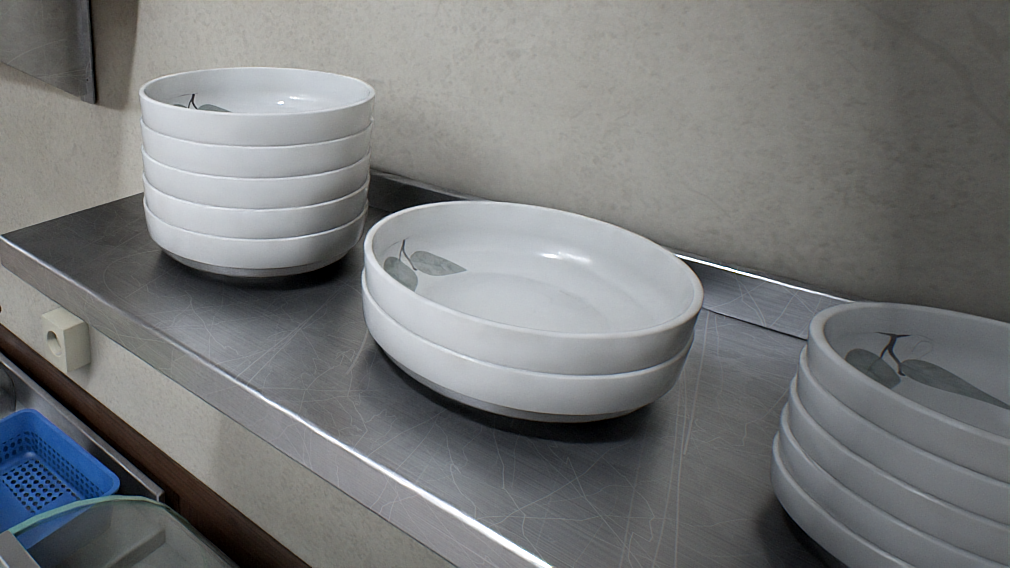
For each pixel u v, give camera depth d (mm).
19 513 966
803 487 240
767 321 386
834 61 351
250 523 824
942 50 323
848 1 342
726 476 281
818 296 366
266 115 392
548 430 309
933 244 340
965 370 250
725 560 244
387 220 395
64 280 461
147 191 459
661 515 263
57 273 468
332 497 711
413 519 282
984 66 315
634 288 365
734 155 391
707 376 346
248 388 344
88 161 909
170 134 420
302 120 396
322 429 313
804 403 242
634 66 418
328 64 588
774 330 386
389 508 291
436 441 304
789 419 251
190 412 870
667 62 404
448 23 500
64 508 652
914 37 328
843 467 224
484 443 302
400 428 312
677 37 398
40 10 790
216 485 866
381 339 339
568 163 460
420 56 522
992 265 328
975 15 313
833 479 228
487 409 306
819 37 353
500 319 354
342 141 414
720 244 406
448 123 518
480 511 266
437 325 303
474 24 486
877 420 214
